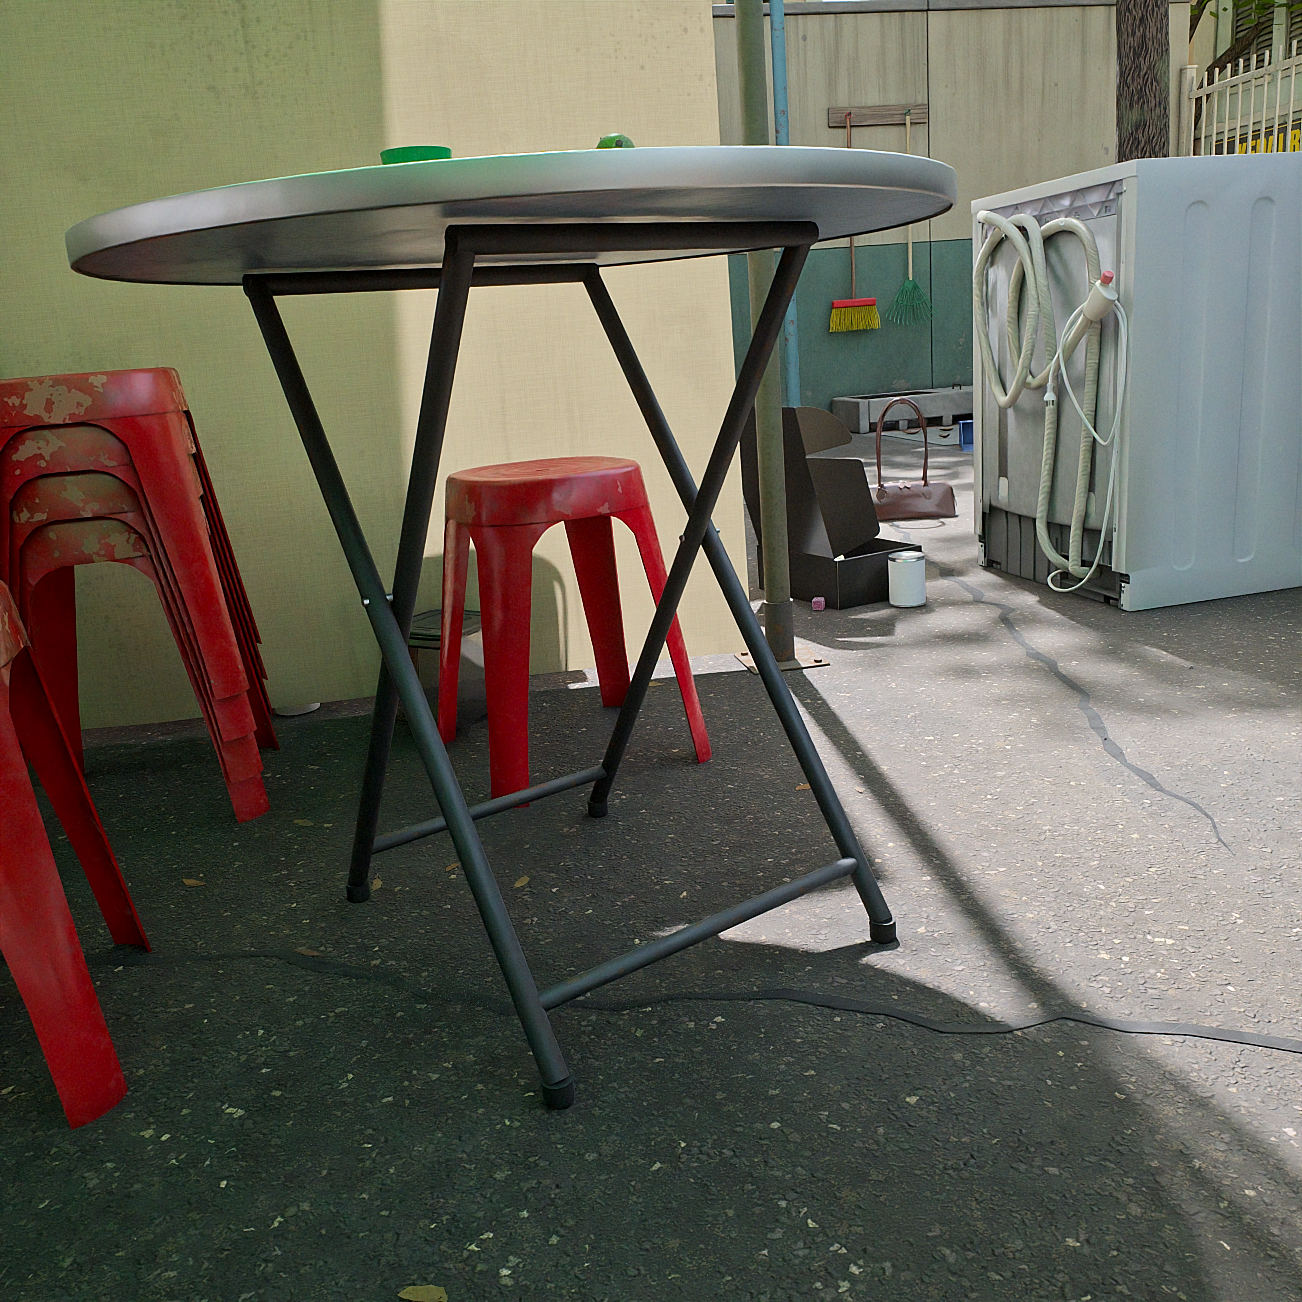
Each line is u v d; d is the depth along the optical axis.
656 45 1.960
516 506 1.603
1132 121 6.090
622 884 1.387
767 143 2.014
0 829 0.982
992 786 1.587
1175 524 2.395
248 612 1.908
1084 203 2.361
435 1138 0.963
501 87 1.932
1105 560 2.478
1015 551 2.812
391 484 2.063
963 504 3.948
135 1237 0.879
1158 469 2.351
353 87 1.898
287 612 2.077
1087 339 2.406
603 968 1.044
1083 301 2.401
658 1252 0.825
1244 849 1.349
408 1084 1.037
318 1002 1.182
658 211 0.914
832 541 2.584
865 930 1.238
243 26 1.860
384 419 2.034
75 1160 0.971
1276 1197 0.830
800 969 1.173
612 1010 1.127
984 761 1.677
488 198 0.735
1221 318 2.307
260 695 1.929
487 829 1.577
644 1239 0.837
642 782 1.700
